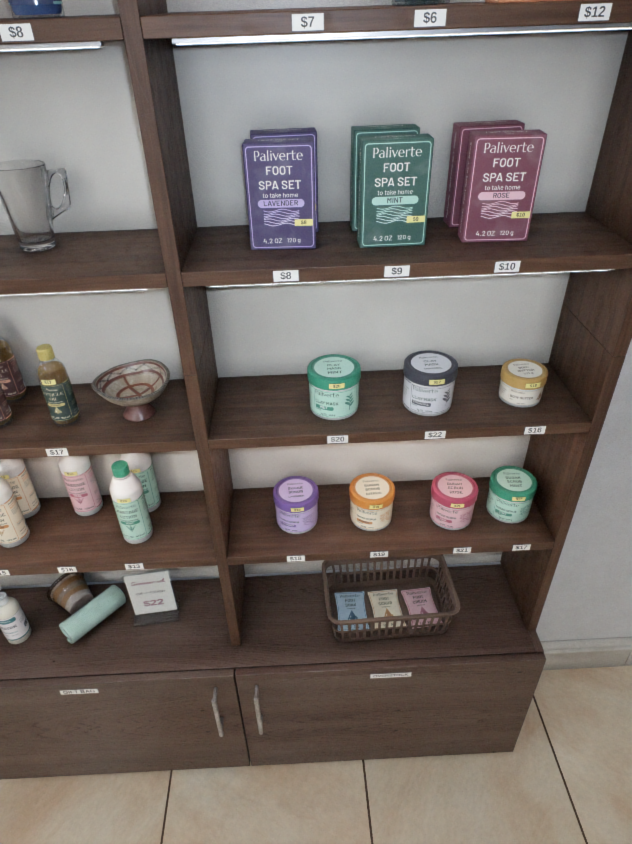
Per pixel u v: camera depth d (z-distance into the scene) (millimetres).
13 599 1351
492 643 1354
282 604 1457
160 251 913
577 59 884
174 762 1531
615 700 1769
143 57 686
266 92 894
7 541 1217
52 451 1016
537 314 1130
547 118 930
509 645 1348
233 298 1086
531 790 1577
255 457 1308
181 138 893
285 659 1336
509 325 1141
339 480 1358
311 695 1368
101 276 838
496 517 1253
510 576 1470
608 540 1533
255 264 857
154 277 842
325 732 1470
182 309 872
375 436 1025
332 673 1318
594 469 1386
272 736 1472
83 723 1401
